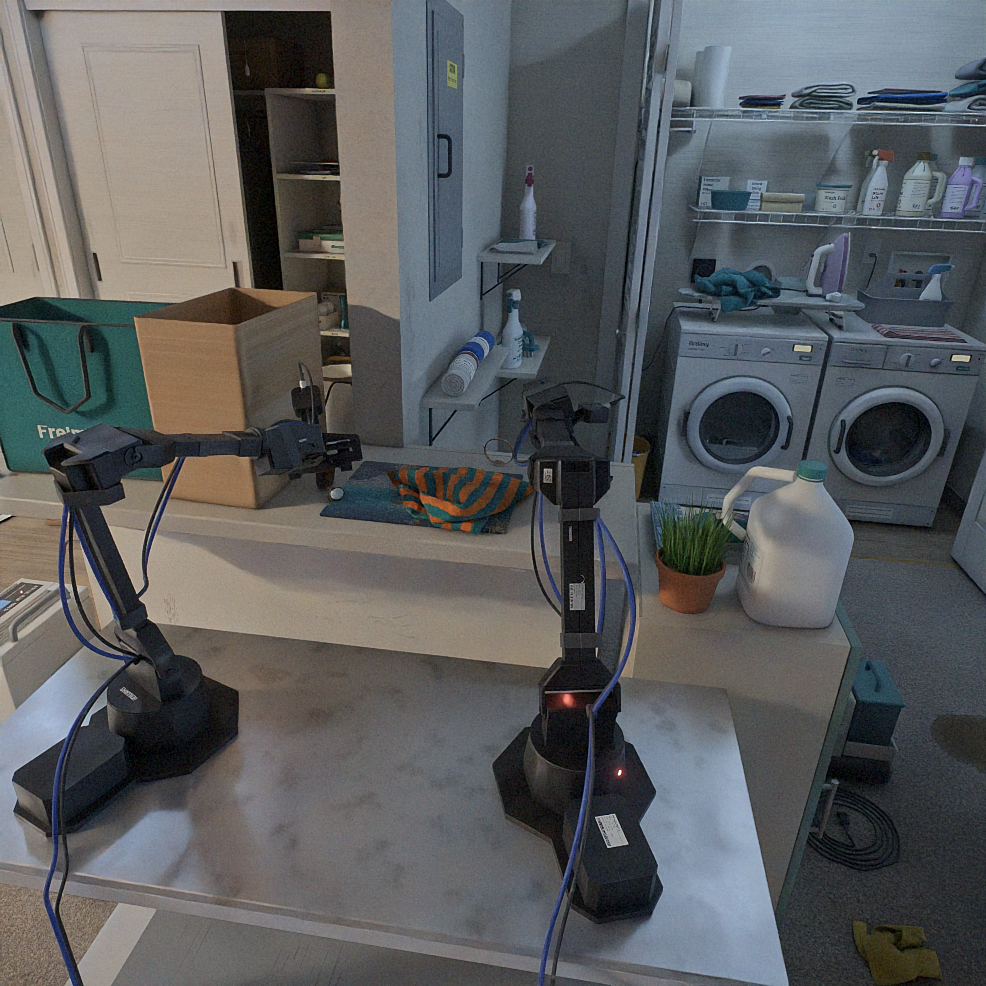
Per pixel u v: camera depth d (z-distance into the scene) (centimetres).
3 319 129.0
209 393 122.9
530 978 116.1
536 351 263.3
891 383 307.1
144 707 97.7
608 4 241.6
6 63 279.3
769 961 77.2
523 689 115.1
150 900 84.6
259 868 85.5
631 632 86.8
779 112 313.1
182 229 299.3
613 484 144.7
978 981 149.1
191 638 124.7
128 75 277.9
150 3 264.9
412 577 160.4
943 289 355.6
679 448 333.7
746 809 95.1
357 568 161.7
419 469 137.3
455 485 127.6
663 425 354.3
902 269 350.8
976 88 292.1
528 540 123.0
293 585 166.5
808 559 113.2
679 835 91.2
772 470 119.4
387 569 160.6
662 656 121.6
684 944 78.6
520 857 87.8
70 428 137.3
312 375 145.8
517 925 80.0
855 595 280.2
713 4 323.1
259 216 345.2
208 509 130.2
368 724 107.3
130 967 116.0
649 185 234.2
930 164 323.5
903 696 228.0
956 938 157.3
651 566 135.8
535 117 258.8
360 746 103.3
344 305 334.1
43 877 85.8
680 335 312.7
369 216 140.6
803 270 361.3
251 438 101.2
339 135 135.4
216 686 112.6
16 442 139.7
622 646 158.5
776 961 77.2
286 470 107.0
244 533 127.2
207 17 265.2
